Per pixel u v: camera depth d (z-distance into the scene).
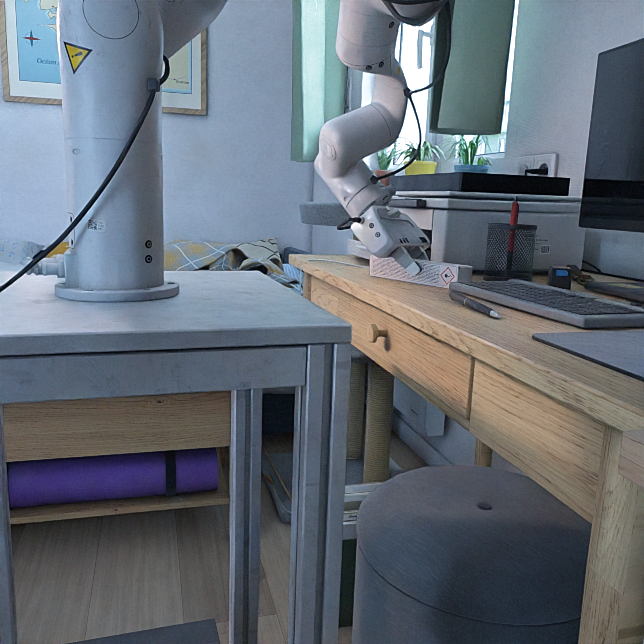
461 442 1.873
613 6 1.233
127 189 0.600
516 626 0.836
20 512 1.459
